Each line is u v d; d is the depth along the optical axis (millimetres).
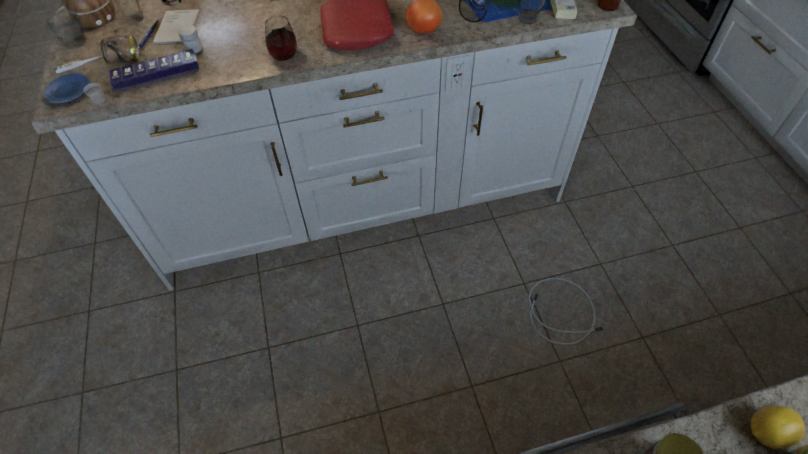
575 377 1843
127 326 1980
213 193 1735
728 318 1966
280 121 1569
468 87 1660
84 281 2099
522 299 2029
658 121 2606
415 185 1979
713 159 2450
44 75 1430
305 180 1791
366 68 1466
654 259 2127
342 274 2106
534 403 1791
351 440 1728
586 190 2347
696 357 1877
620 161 2448
